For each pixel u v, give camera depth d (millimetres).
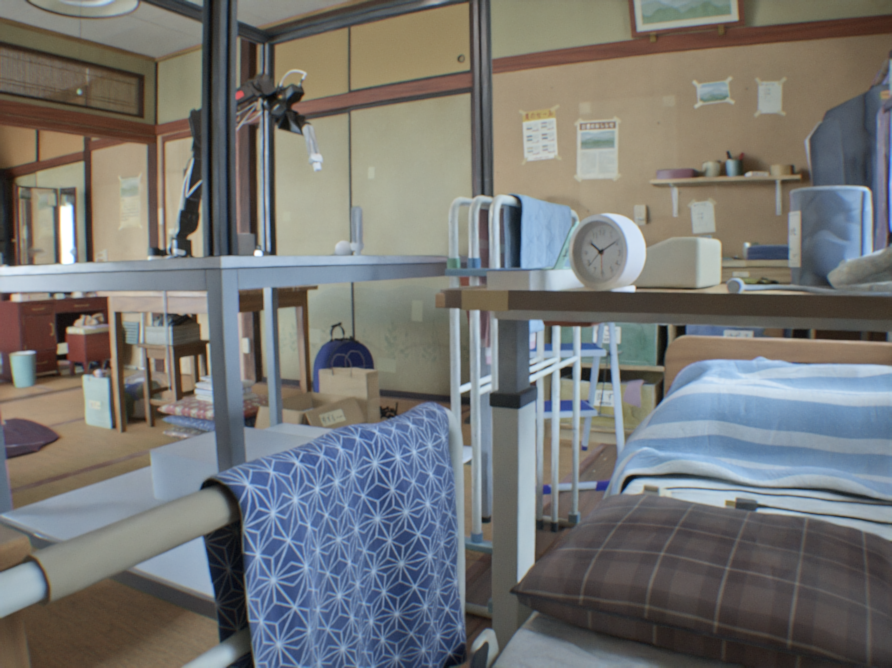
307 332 3107
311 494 491
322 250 4127
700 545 685
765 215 2894
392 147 3786
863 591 594
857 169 2005
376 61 3785
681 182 2889
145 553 362
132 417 3399
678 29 2950
